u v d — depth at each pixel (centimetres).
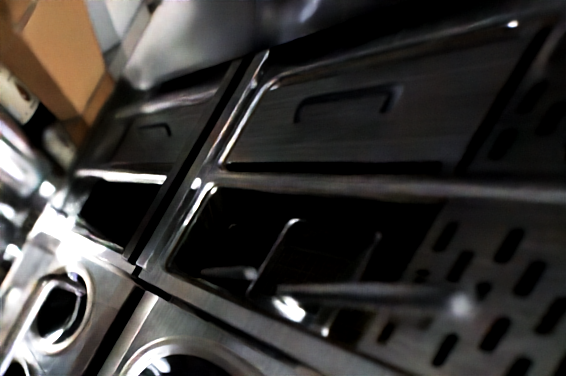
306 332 28.6
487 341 27.5
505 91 30.4
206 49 34.5
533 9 25.2
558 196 20.6
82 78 27.1
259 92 44.3
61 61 24.5
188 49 31.9
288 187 35.9
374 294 15.1
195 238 48.9
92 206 31.7
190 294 39.0
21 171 24.3
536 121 22.7
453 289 11.8
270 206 41.2
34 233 26.8
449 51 29.9
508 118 23.9
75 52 25.2
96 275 38.9
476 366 20.3
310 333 28.5
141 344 46.5
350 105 34.1
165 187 42.4
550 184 20.9
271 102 42.5
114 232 37.5
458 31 28.8
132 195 36.7
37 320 33.5
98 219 33.6
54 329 37.1
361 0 33.2
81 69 26.6
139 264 43.4
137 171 35.1
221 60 38.2
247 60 43.8
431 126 27.8
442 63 29.1
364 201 30.3
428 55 31.1
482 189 23.3
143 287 53.7
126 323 55.5
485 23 27.4
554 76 23.0
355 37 37.1
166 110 34.0
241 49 40.9
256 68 41.7
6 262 28.4
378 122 31.2
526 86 23.9
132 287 49.8
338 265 38.2
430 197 26.1
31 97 35.5
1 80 32.2
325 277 38.7
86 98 28.7
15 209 32.8
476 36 28.2
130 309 53.7
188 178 43.0
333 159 33.1
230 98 45.3
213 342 38.0
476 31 27.4
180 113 36.5
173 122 36.2
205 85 38.0
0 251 29.2
